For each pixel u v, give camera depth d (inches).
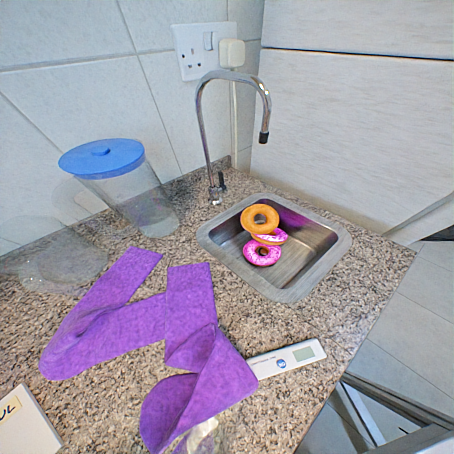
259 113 19.66
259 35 15.69
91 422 9.45
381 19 10.28
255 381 9.69
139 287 14.09
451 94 10.50
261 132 9.38
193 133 18.13
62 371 10.63
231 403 8.99
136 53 11.44
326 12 11.45
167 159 18.24
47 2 8.33
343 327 12.01
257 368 10.34
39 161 11.97
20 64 8.99
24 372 10.85
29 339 11.97
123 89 12.24
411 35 10.00
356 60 12.06
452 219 14.80
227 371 9.58
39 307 13.28
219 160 22.62
